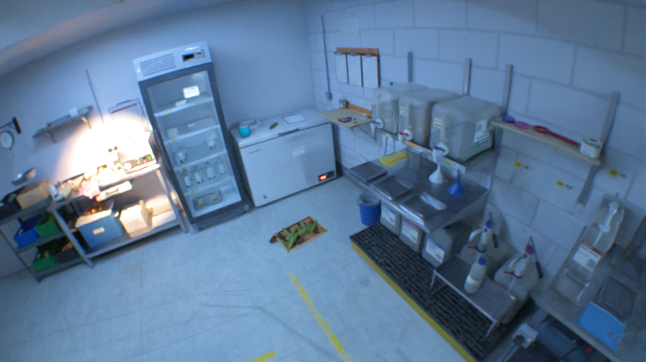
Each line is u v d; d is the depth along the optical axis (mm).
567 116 1032
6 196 1827
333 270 2206
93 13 696
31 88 1720
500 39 1213
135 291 2057
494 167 1538
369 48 2209
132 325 1736
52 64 1775
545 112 1138
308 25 2999
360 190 3216
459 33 1430
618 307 623
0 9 437
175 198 3078
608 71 765
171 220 2666
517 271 1278
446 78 1661
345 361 1505
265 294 2036
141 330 1704
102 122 2318
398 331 1649
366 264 2224
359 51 2345
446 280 1477
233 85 2945
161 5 1748
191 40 2489
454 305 1628
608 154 881
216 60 2723
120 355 1482
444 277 1503
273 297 2007
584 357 854
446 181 1760
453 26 1445
